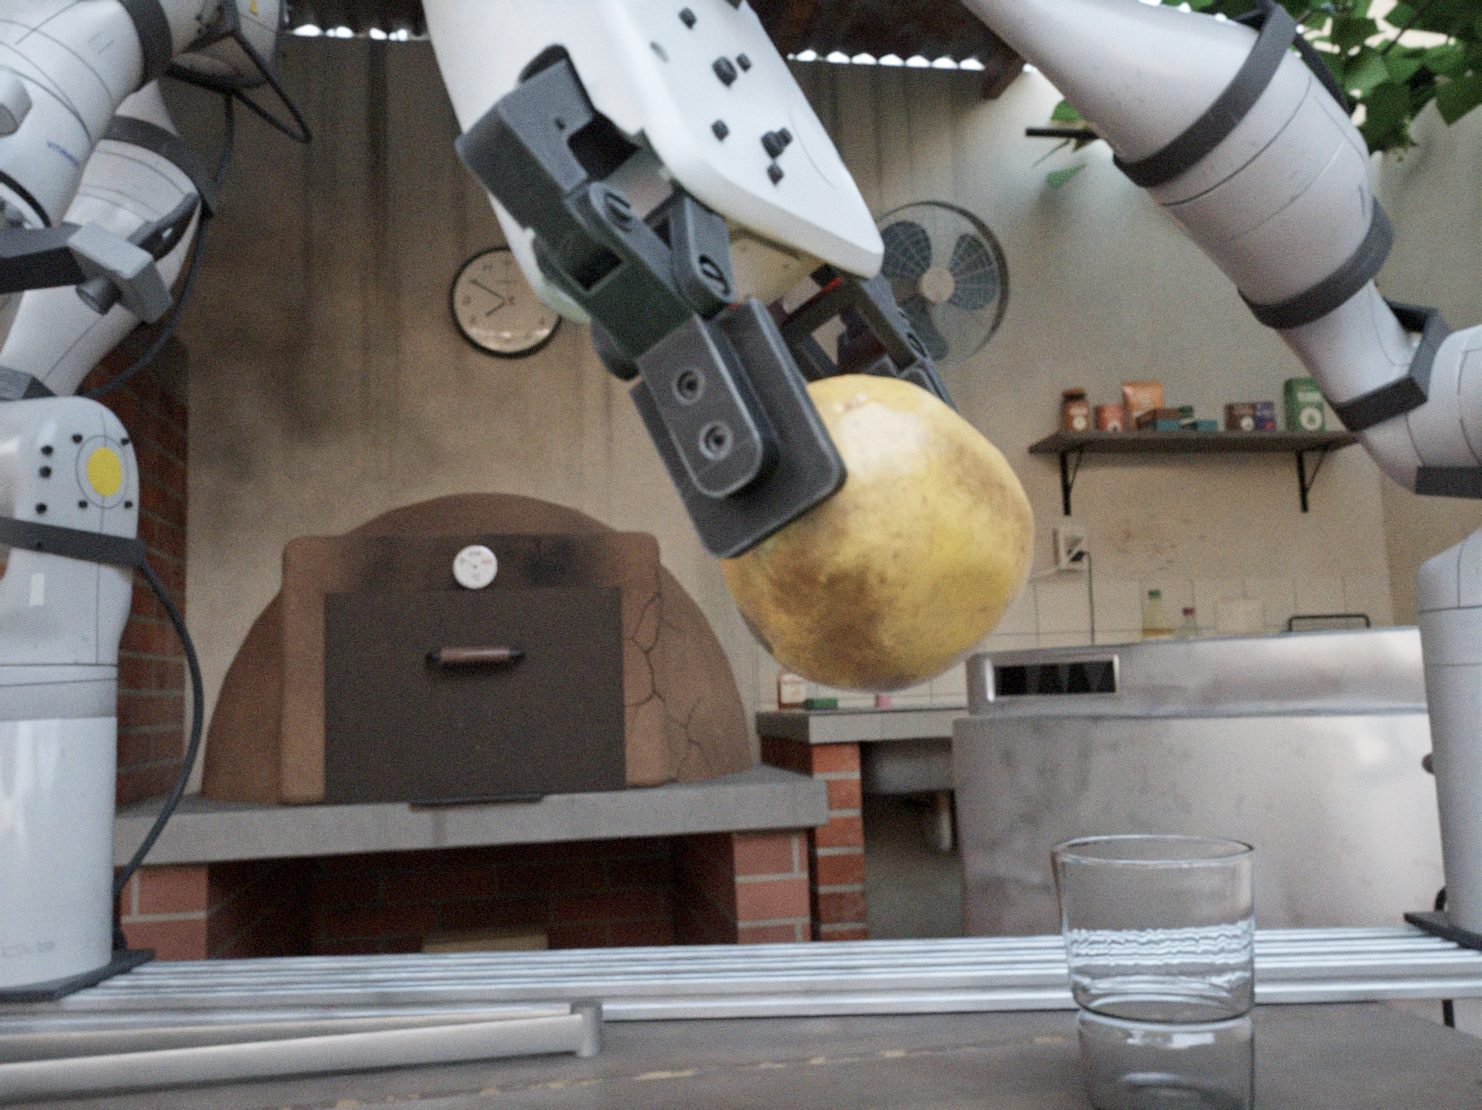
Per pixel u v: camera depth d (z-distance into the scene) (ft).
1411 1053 1.762
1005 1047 1.866
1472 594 2.145
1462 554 2.162
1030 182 11.081
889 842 10.151
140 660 8.240
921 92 11.006
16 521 2.218
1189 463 11.015
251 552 9.579
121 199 2.602
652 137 0.774
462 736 6.275
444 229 10.136
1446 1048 1.778
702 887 7.669
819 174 0.948
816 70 10.861
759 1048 1.911
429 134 10.209
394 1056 1.856
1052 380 10.887
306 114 10.057
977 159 11.020
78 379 2.639
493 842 6.139
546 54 0.836
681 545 10.154
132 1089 1.825
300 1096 1.762
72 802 2.258
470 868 9.055
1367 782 4.444
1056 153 11.160
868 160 10.842
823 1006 2.079
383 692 6.236
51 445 2.262
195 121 9.900
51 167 1.881
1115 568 10.776
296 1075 1.864
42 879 2.206
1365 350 2.242
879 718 8.242
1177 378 11.095
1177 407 10.405
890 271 10.006
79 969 2.243
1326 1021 1.938
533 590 6.422
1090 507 10.804
